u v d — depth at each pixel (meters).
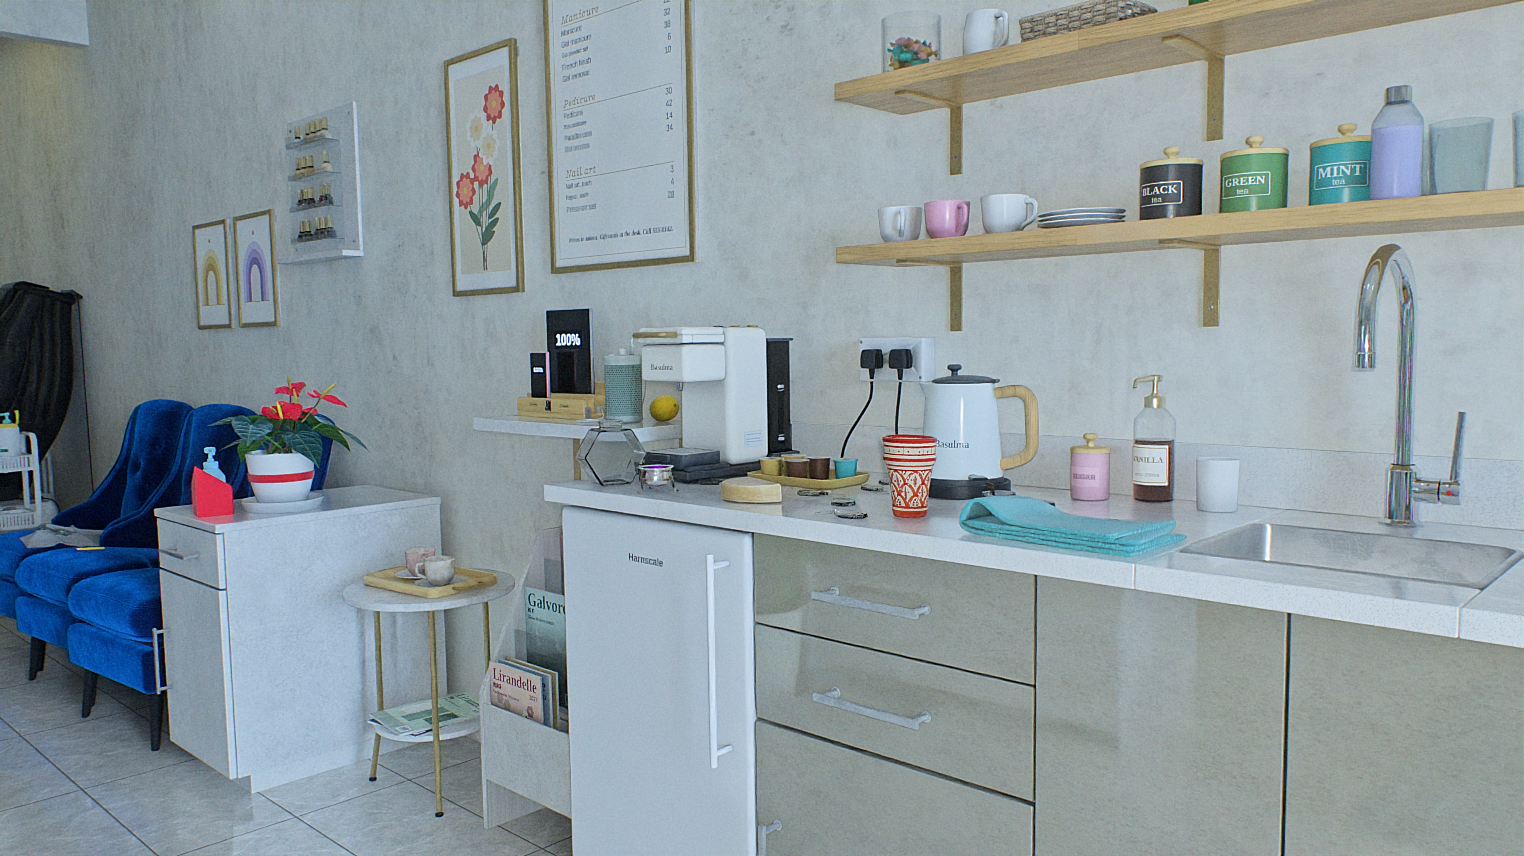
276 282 3.945
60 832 2.675
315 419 3.076
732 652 1.757
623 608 1.939
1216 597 1.201
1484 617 1.030
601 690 2.000
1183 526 1.502
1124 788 1.318
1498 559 1.324
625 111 2.577
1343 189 1.428
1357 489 1.563
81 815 2.771
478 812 2.752
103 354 5.356
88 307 5.461
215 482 2.903
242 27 4.004
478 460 3.141
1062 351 1.872
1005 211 1.775
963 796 1.479
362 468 3.623
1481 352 1.458
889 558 1.538
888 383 2.129
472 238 3.056
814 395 2.260
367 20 3.386
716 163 2.403
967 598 1.454
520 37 2.857
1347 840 1.151
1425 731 1.093
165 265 4.703
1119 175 1.781
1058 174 1.854
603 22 2.608
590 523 1.986
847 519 1.602
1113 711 1.321
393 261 3.386
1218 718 1.234
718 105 2.386
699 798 1.837
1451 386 1.485
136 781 2.982
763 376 2.148
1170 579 1.235
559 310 2.715
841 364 2.205
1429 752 1.092
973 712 1.461
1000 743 1.435
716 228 2.418
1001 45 1.771
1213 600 1.204
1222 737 1.233
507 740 2.567
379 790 2.897
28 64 5.854
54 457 6.062
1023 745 1.412
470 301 3.109
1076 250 1.728
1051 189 1.864
